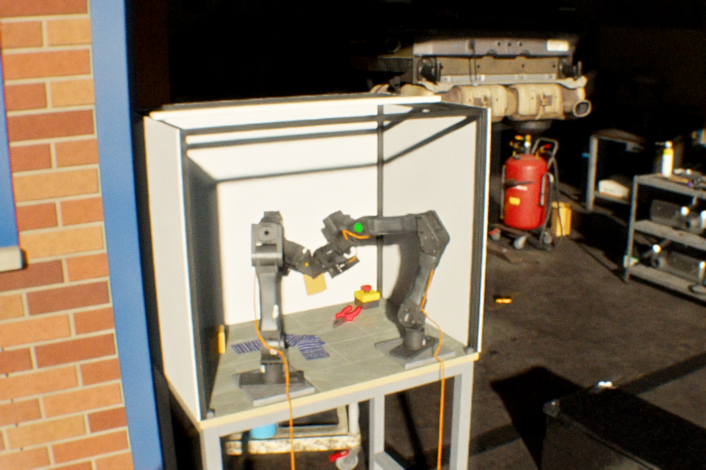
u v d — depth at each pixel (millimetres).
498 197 8559
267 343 2096
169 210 1883
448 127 2353
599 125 8122
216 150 2433
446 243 2243
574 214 7775
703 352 4364
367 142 2703
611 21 11027
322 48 4715
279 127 1859
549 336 4679
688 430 2843
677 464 2610
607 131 7526
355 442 3193
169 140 1799
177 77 6756
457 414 2423
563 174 9929
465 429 2437
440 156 2414
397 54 3738
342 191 2700
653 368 4179
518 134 9613
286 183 2585
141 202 2173
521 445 3427
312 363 2298
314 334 2519
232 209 2509
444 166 2402
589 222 7450
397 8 3706
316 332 2536
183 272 1839
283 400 2063
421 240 2219
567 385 4014
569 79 4165
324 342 2436
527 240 6823
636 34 7690
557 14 4165
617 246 6614
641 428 2881
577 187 9112
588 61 10123
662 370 4164
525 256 6345
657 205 5417
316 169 2628
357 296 2763
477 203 2242
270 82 4718
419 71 3726
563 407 3081
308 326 2587
